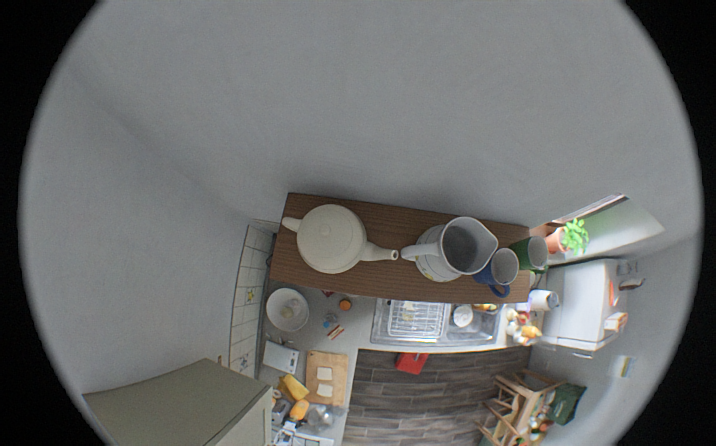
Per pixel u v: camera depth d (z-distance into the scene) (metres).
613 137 0.119
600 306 0.583
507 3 0.068
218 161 0.389
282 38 0.136
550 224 0.942
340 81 0.189
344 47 0.147
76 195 0.127
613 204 0.513
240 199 0.644
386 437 1.480
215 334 0.660
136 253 0.320
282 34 0.131
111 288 0.224
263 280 1.122
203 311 0.602
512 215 0.445
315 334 1.090
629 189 0.171
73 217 0.122
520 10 0.068
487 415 1.488
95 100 0.114
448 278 0.364
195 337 0.533
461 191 0.382
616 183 0.184
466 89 0.167
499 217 0.474
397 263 0.469
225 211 0.733
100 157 0.181
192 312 0.539
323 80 0.189
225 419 0.286
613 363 0.477
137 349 0.258
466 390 1.646
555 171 0.241
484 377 1.681
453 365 1.758
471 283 0.453
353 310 1.135
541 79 0.119
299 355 1.048
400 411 1.604
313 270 0.464
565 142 0.178
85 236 0.158
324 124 0.263
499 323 1.082
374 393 1.685
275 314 1.073
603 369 0.562
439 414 1.563
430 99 0.194
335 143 0.301
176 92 0.181
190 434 0.166
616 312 0.534
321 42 0.142
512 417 1.118
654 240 0.281
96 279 0.180
